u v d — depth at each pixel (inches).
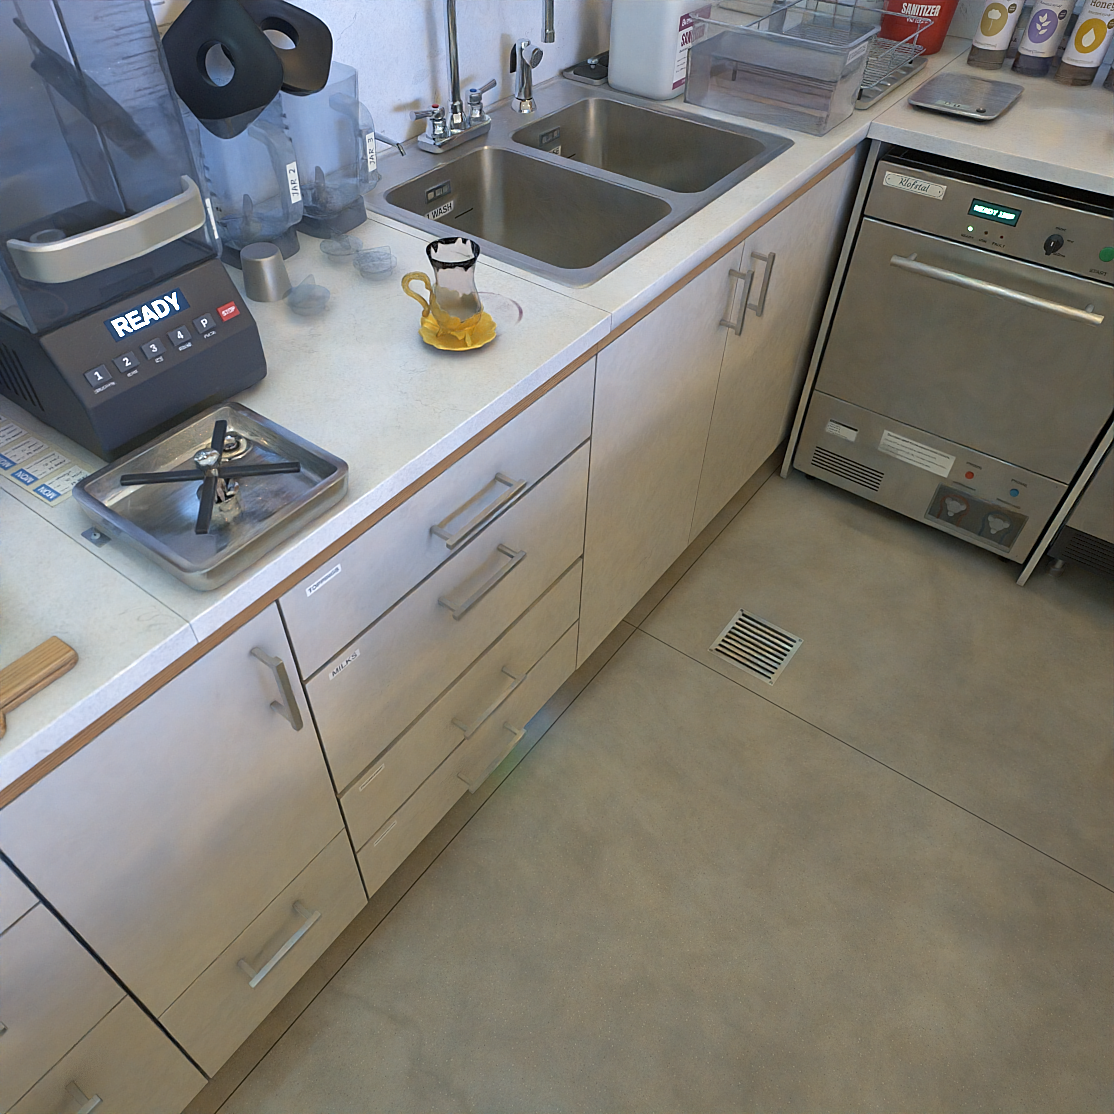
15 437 38.06
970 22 80.79
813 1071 54.00
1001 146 63.56
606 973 57.67
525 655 59.83
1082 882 62.80
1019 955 59.14
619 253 51.17
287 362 42.70
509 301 47.24
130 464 35.29
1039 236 65.40
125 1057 41.55
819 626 78.95
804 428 87.71
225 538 33.76
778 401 83.31
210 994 45.37
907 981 57.78
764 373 75.80
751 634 78.15
